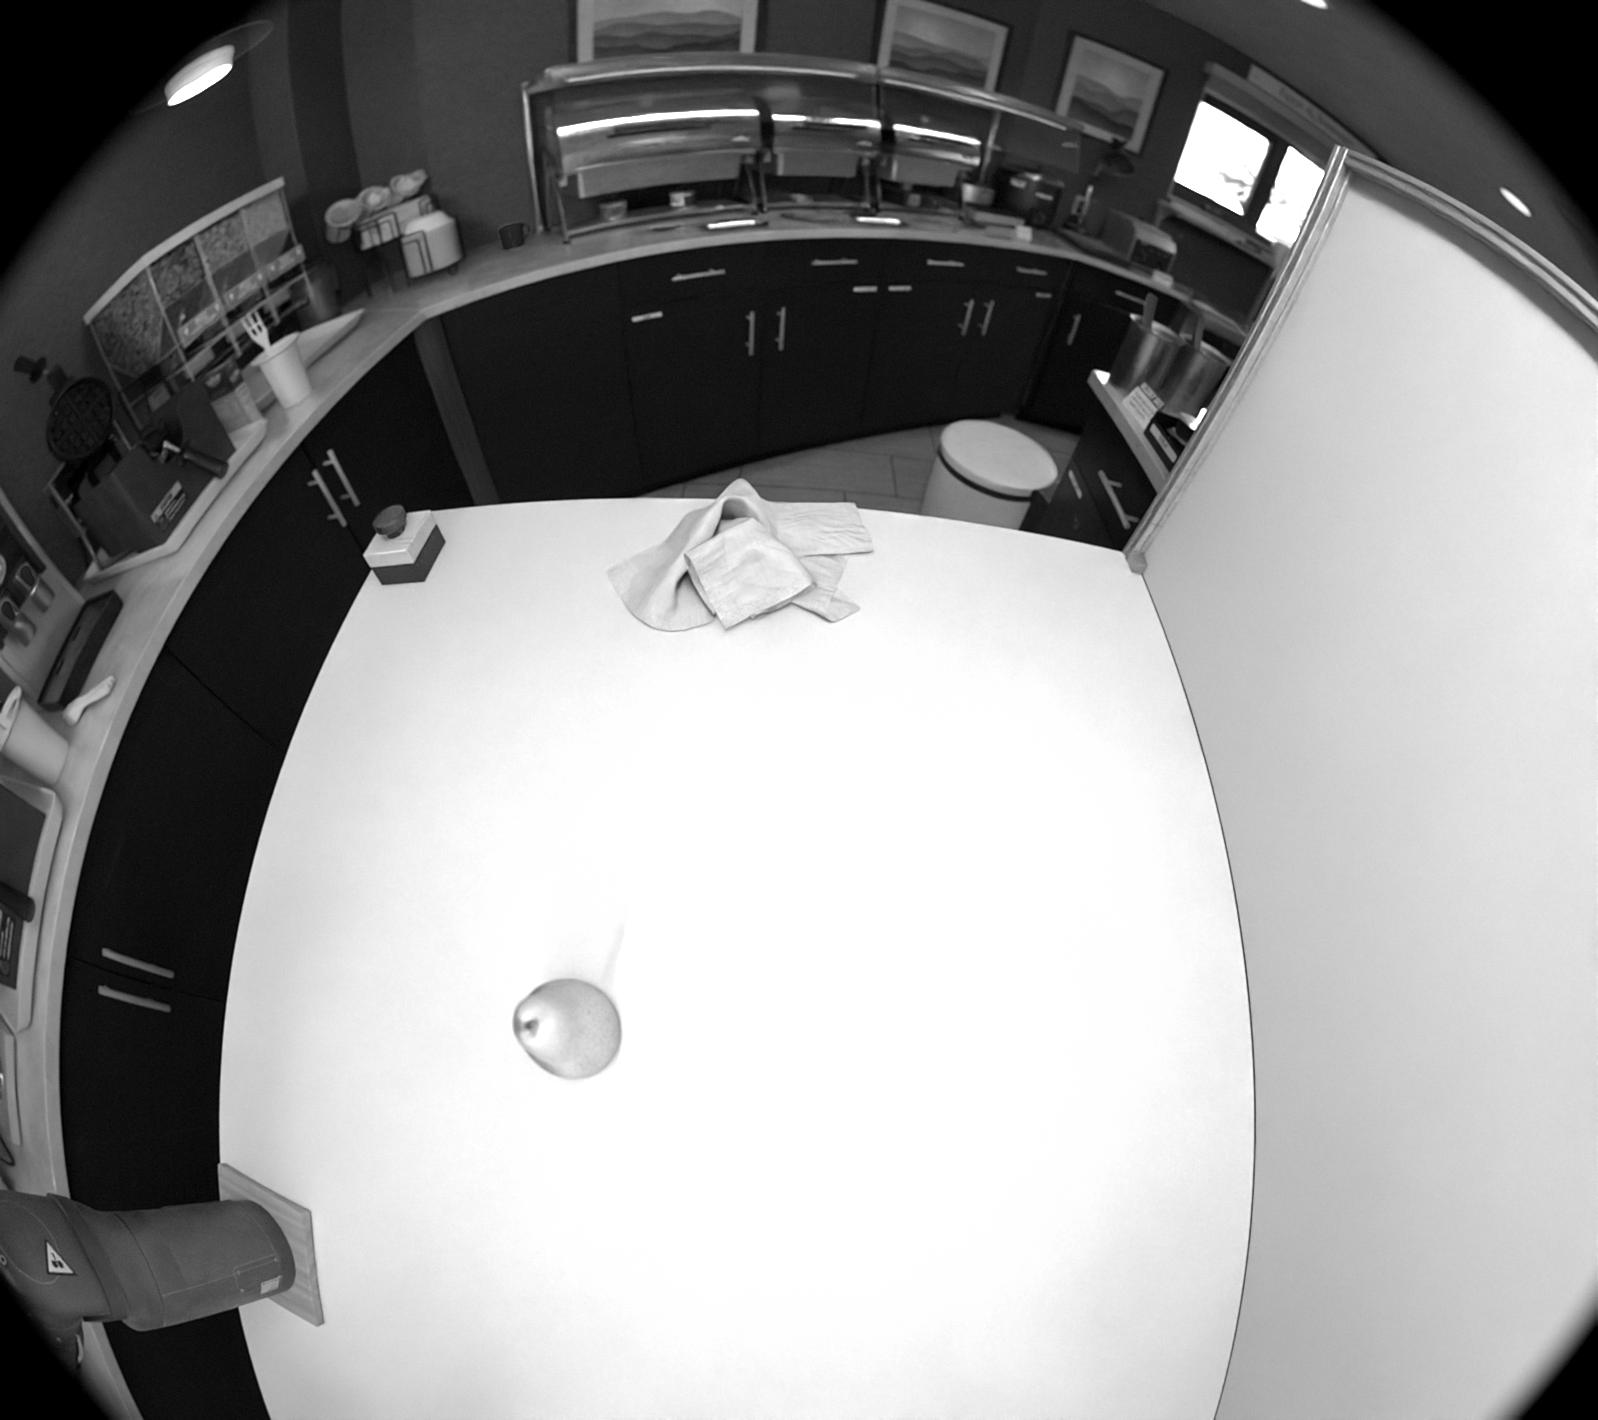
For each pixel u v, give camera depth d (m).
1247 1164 0.351
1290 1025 0.361
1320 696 0.367
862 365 1.738
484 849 0.430
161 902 0.489
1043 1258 0.323
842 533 0.598
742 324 1.410
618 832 0.448
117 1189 0.221
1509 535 0.156
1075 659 0.566
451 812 0.440
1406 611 0.266
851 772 0.488
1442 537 0.218
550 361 1.228
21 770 0.310
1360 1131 0.249
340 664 0.494
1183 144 1.164
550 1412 0.228
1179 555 0.563
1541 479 0.114
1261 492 0.413
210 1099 0.506
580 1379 0.251
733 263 1.209
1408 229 0.121
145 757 0.465
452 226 0.895
